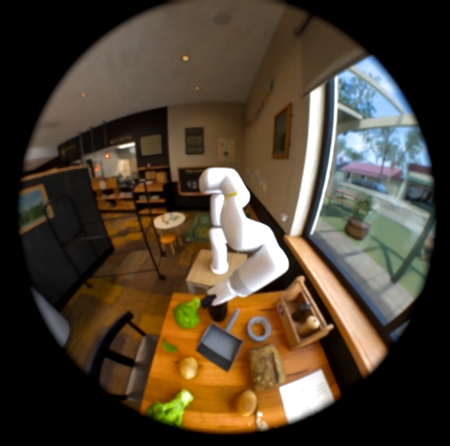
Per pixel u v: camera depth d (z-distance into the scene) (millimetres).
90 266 1254
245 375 286
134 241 2149
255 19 503
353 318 301
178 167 3146
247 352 351
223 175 422
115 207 3343
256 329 462
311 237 815
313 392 179
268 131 1279
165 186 3022
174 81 1551
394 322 159
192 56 1032
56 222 788
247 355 338
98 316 793
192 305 513
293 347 337
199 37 736
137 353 429
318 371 243
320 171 684
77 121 1667
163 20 443
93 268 1226
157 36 611
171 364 304
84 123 1930
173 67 1192
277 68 792
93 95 1151
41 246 570
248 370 288
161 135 2778
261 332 447
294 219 859
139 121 2575
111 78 989
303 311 413
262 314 531
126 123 2546
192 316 434
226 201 313
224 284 285
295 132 748
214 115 2670
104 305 930
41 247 568
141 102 2022
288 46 528
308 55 371
